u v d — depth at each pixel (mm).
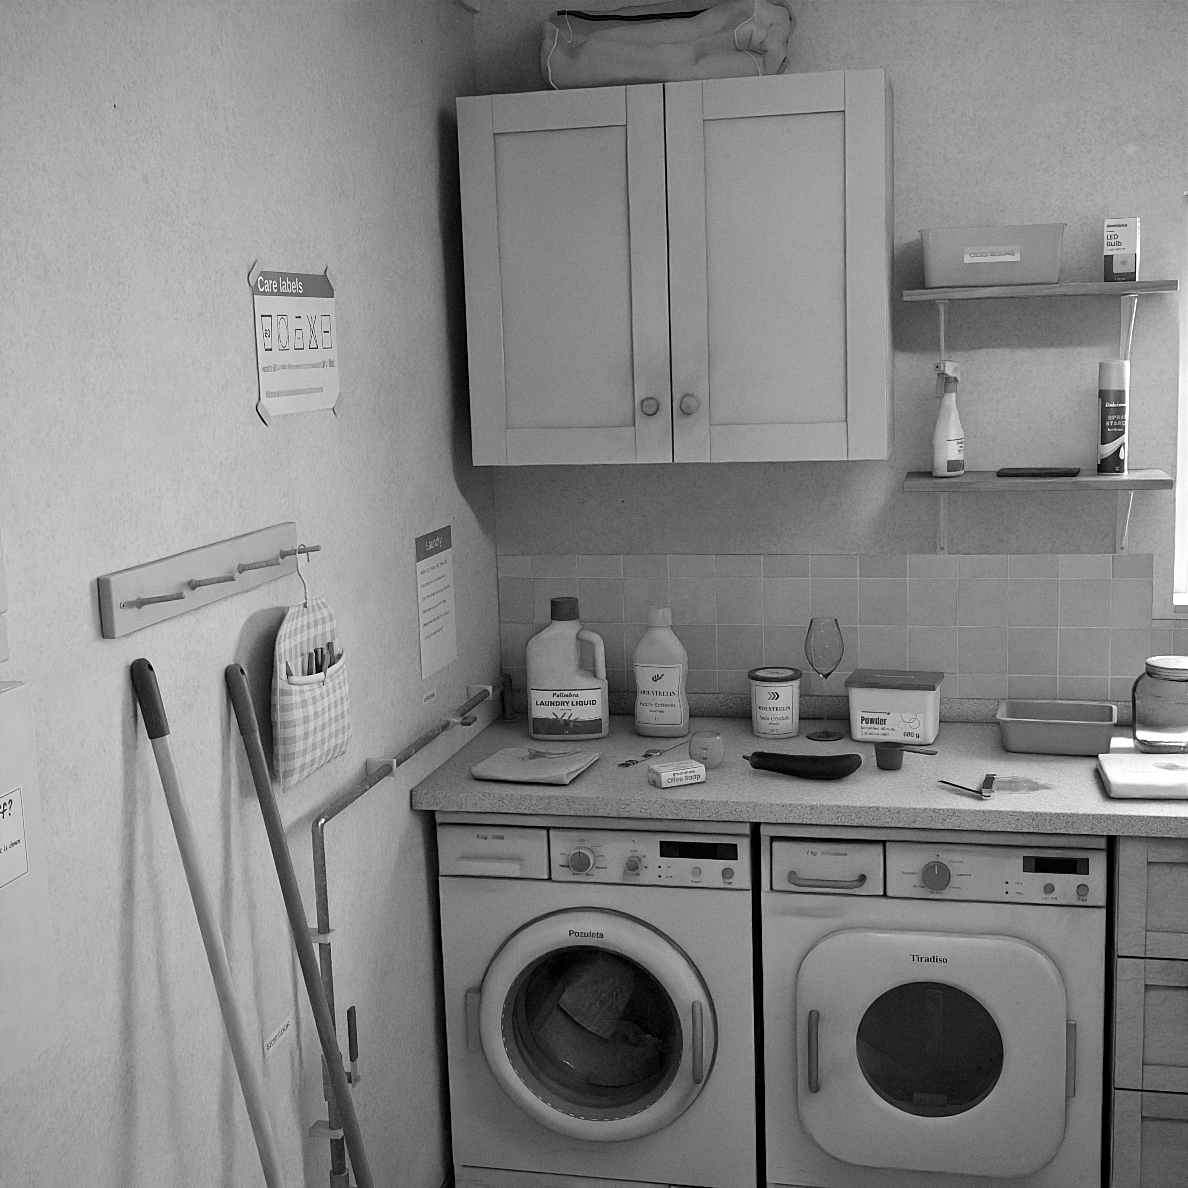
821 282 2924
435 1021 3091
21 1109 1738
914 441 3240
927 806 2734
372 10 2744
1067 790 2799
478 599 3351
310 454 2493
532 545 3459
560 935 2928
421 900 3009
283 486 2396
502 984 2971
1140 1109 2750
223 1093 2210
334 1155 2496
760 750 3132
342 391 2620
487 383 3089
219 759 2194
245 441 2269
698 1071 2866
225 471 2209
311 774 2502
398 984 2889
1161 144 3046
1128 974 2717
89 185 1865
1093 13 3035
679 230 2959
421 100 2991
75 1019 1842
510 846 2964
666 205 2963
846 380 2942
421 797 2938
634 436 3041
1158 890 2690
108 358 1907
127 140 1948
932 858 2785
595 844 2926
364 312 2714
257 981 2315
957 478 3073
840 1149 2873
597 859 2930
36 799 1599
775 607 3353
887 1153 2854
